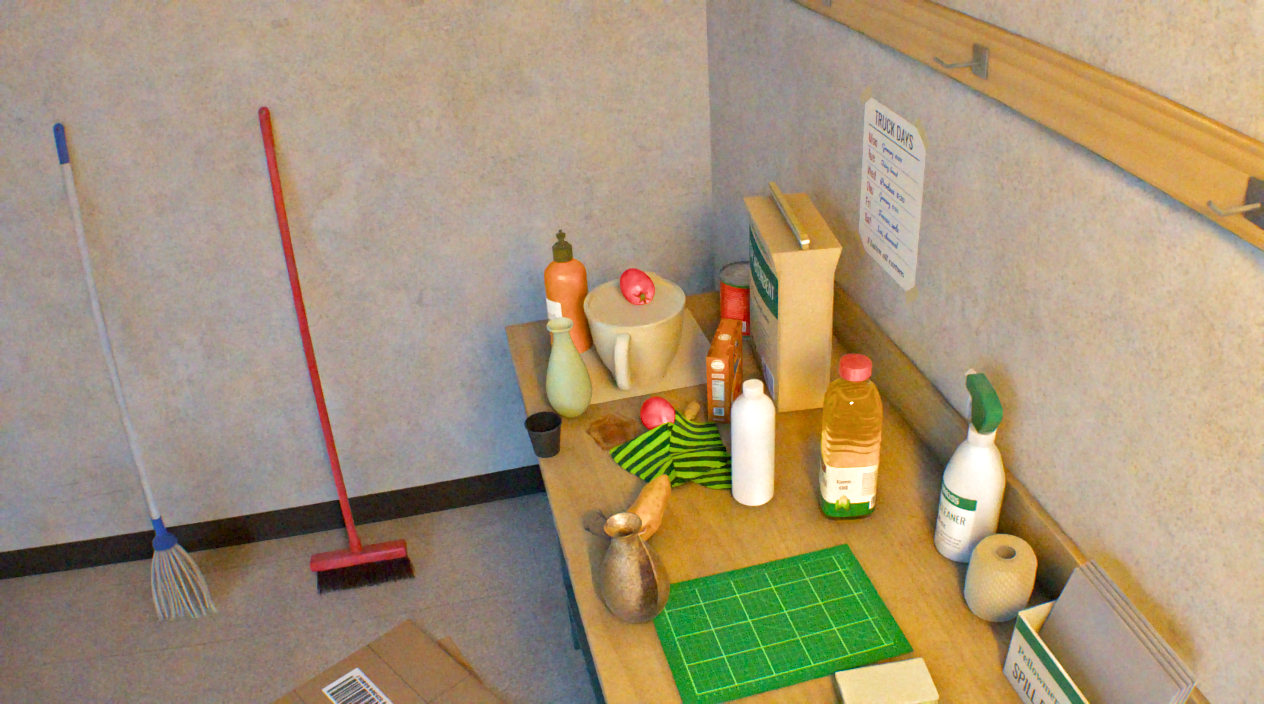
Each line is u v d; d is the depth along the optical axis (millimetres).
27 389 2371
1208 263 893
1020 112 1141
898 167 1540
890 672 1134
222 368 2506
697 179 2608
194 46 2104
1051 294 1185
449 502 2896
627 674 1193
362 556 2562
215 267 2371
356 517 2837
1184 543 987
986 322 1358
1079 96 1019
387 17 2201
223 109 2193
